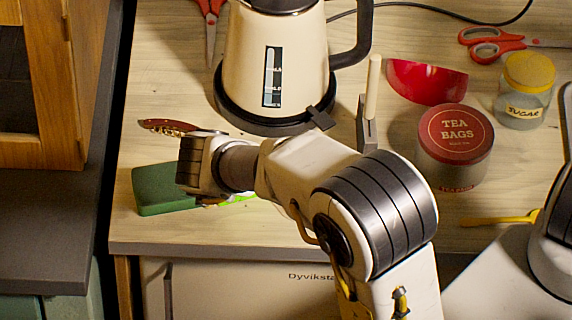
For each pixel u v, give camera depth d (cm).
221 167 128.6
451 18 200.2
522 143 182.4
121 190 178.0
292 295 186.0
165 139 184.2
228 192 130.8
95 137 184.7
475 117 176.4
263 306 188.5
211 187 130.1
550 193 141.5
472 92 189.4
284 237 171.9
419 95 187.0
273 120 182.8
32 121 184.8
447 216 173.8
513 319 144.4
